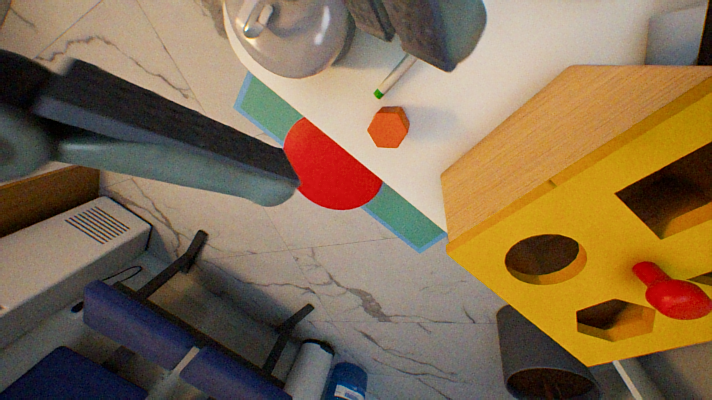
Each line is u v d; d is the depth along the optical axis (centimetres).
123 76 92.2
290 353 163.7
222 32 75.7
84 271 109.7
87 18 84.0
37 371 96.1
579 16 19.1
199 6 73.5
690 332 15.3
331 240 109.4
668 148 10.9
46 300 101.3
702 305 11.2
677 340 15.8
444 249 97.1
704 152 14.8
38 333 108.3
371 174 54.3
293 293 137.0
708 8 13.9
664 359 86.0
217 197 112.9
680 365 82.4
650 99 11.7
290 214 107.4
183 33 78.7
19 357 101.6
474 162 22.8
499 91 22.8
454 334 121.7
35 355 104.3
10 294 90.3
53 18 87.0
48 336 109.4
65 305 118.3
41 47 94.4
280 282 134.7
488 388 138.3
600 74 16.2
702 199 19.3
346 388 147.1
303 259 120.4
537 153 16.0
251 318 163.0
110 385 103.9
